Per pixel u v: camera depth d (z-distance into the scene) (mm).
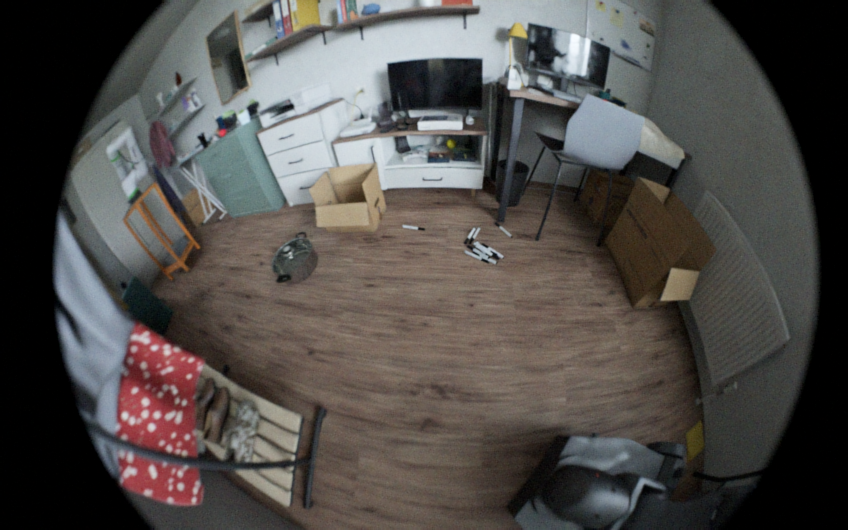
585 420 588
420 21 734
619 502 181
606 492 213
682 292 617
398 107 1113
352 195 1324
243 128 939
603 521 166
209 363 724
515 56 863
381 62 963
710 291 500
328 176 1198
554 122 1168
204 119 993
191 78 564
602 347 757
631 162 1205
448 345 830
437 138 1389
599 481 244
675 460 238
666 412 492
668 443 316
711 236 491
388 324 895
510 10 608
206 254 1296
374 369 777
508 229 1217
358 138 1068
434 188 1511
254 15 360
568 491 265
